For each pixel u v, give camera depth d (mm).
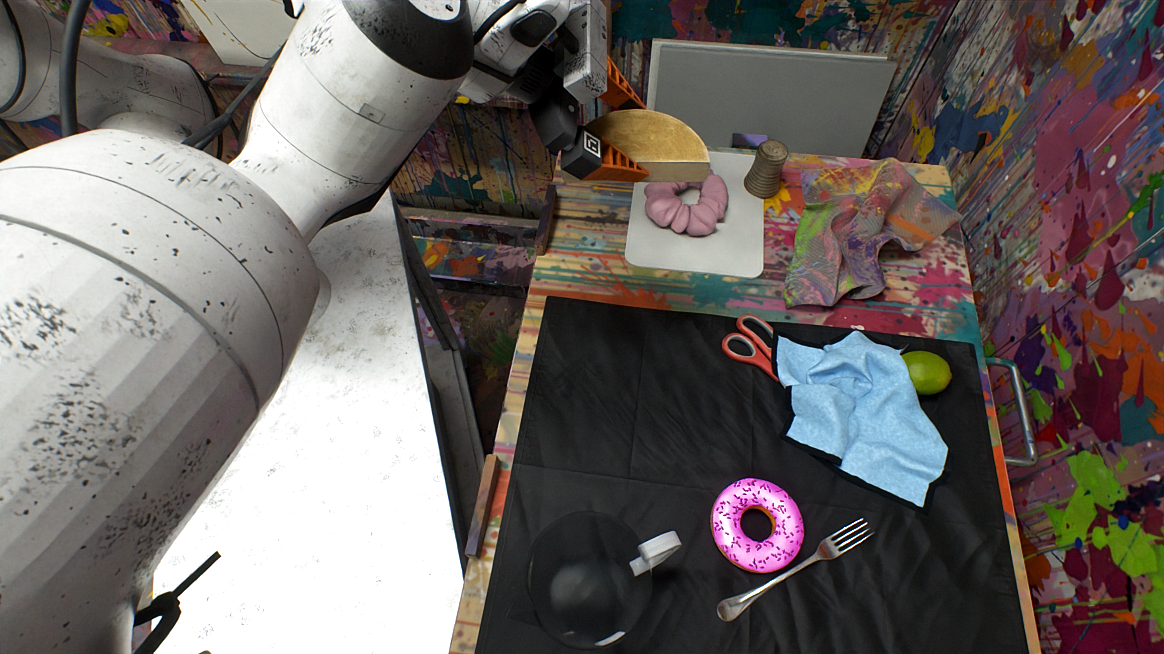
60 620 144
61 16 1486
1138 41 720
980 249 1012
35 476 137
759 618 683
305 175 390
